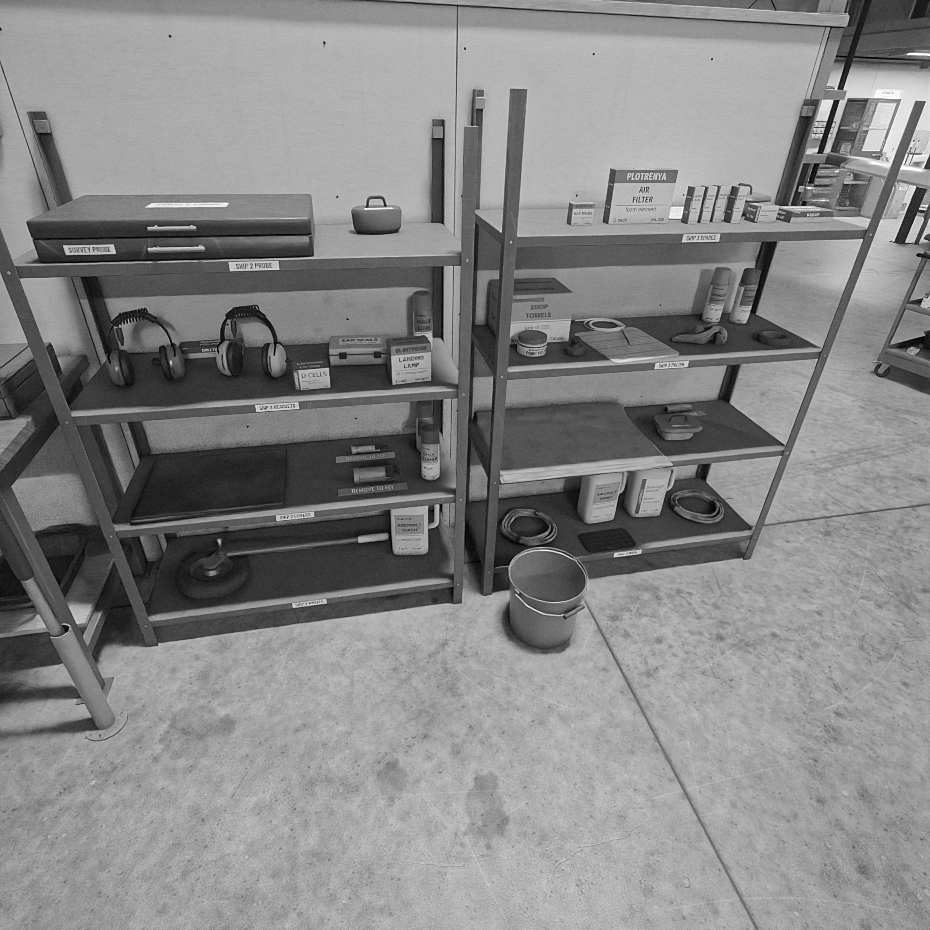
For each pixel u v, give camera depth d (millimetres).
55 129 1607
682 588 2356
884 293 6159
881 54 9468
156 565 2400
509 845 1532
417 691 1921
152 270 1420
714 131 1973
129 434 2113
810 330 5092
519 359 1878
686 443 2239
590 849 1528
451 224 1957
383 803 1615
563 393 2402
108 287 1843
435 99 1756
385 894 1432
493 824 1575
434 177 1859
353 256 1509
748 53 1866
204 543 2343
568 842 1541
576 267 2126
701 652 2084
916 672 2032
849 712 1891
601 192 2002
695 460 2151
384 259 1520
